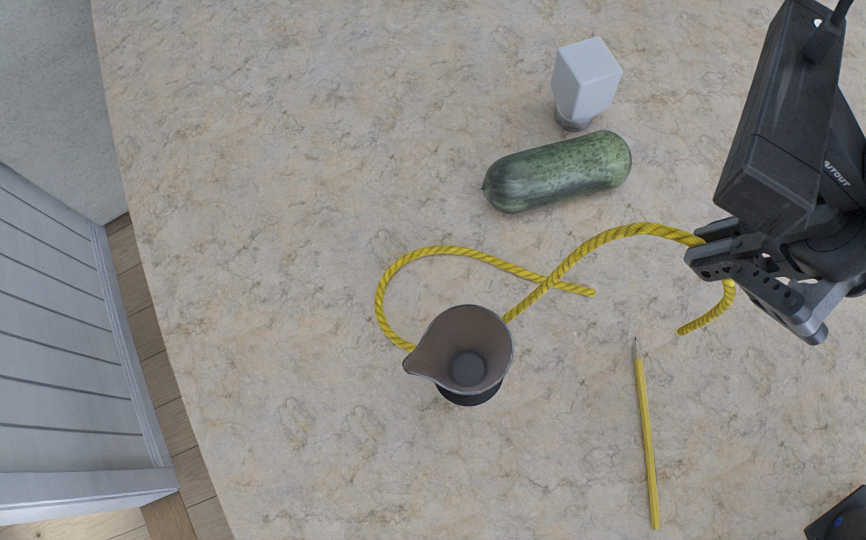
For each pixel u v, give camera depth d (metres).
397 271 0.514
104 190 1.327
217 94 0.595
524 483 0.449
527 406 0.469
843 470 0.421
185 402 0.492
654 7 0.587
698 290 0.486
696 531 0.422
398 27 0.601
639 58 0.566
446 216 0.527
